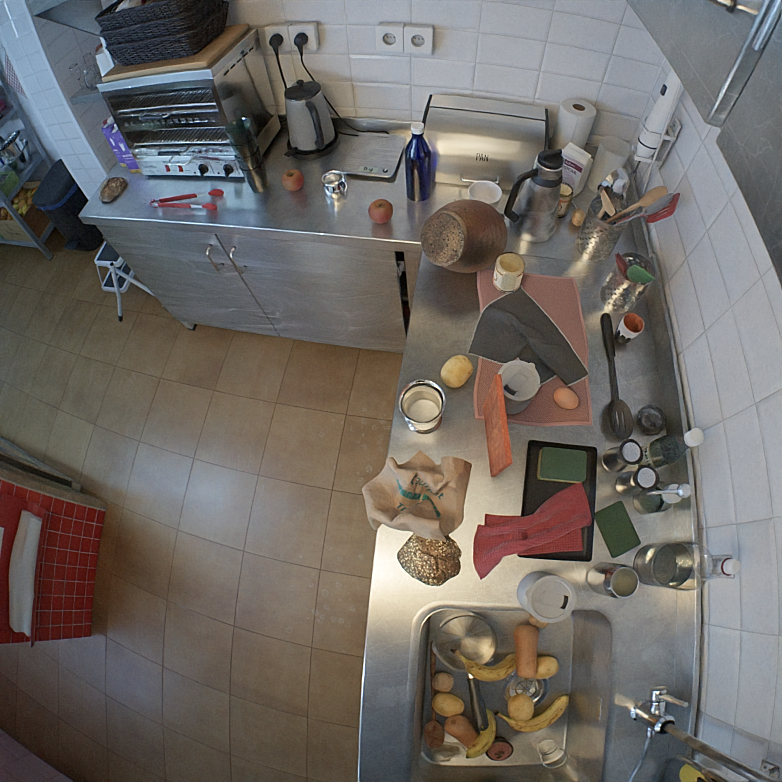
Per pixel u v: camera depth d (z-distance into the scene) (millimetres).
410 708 495
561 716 634
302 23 1010
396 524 643
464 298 1005
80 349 1602
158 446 1446
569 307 1022
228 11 962
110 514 1210
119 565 1094
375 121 1313
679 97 887
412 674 537
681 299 926
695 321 852
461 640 735
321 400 1705
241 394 1659
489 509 737
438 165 1177
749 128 249
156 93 1027
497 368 909
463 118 1160
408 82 1213
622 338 955
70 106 1131
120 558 1114
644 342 991
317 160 1237
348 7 993
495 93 1241
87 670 716
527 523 693
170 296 1462
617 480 769
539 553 691
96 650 803
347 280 1281
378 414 1707
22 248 1869
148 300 1840
